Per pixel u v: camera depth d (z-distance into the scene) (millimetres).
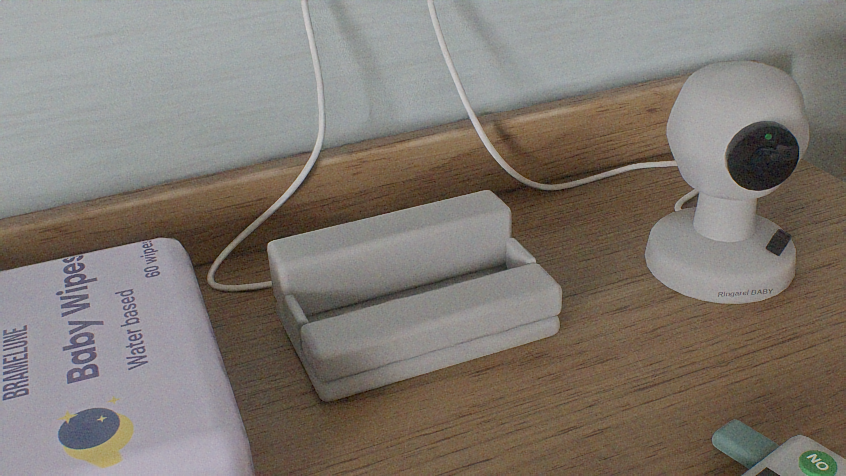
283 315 475
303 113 559
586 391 431
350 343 421
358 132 579
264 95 544
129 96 514
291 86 548
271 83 543
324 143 573
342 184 547
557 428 411
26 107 496
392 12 551
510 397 430
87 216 497
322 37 542
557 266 522
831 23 687
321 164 536
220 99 535
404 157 555
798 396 421
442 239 477
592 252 533
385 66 565
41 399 364
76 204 502
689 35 642
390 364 436
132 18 496
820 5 675
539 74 610
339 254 458
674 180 602
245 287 512
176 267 446
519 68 602
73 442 343
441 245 479
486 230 485
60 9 480
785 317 472
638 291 498
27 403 362
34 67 488
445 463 396
